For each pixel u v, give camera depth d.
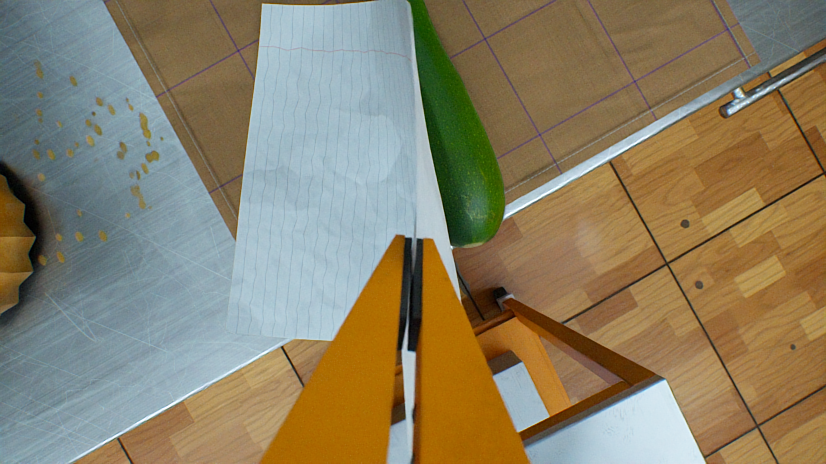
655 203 1.237
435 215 0.206
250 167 0.331
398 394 1.009
